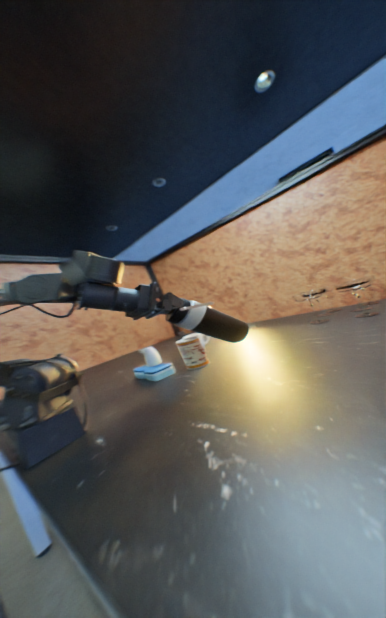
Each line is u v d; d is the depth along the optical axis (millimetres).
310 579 119
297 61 1049
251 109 1252
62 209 1725
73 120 1057
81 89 936
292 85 1168
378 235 954
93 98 983
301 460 202
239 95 1147
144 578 140
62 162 1283
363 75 1199
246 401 345
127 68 903
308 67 1092
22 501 846
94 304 342
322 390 319
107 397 562
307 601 111
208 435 279
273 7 828
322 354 472
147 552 155
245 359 587
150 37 823
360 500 154
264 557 135
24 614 663
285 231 1172
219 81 1050
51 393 350
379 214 936
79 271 334
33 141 1111
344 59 1099
